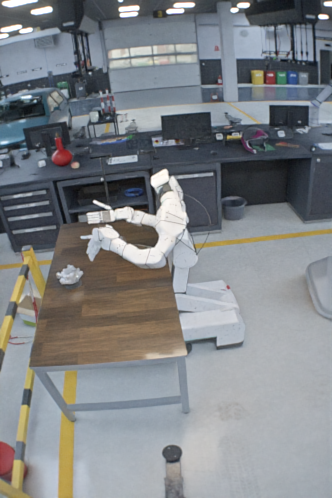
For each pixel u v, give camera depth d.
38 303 3.212
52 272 2.590
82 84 14.227
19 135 6.541
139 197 4.087
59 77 14.554
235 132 4.232
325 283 2.904
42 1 6.021
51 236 4.112
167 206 2.018
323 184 3.993
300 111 4.303
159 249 1.930
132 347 1.936
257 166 4.474
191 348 2.713
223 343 2.693
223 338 2.657
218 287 2.894
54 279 2.516
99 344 1.969
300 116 4.346
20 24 9.350
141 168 3.694
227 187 4.625
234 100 11.270
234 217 4.464
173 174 3.790
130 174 3.754
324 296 2.876
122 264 2.610
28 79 14.411
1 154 4.446
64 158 3.821
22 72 14.157
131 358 1.869
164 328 2.044
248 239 4.114
